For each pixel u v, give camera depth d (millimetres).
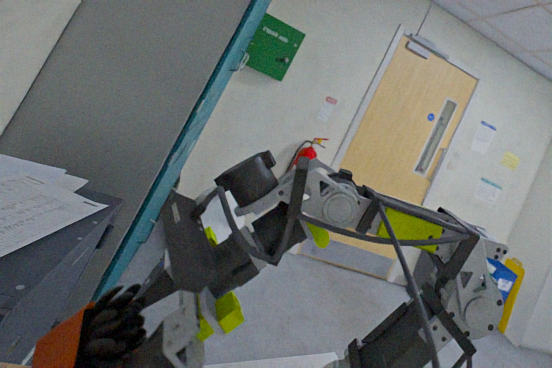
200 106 1097
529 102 3206
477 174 3055
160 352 285
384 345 429
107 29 991
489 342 2595
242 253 369
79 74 976
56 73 957
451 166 2938
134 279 1568
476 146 3027
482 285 421
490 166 3100
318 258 2589
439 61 2833
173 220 347
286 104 2420
